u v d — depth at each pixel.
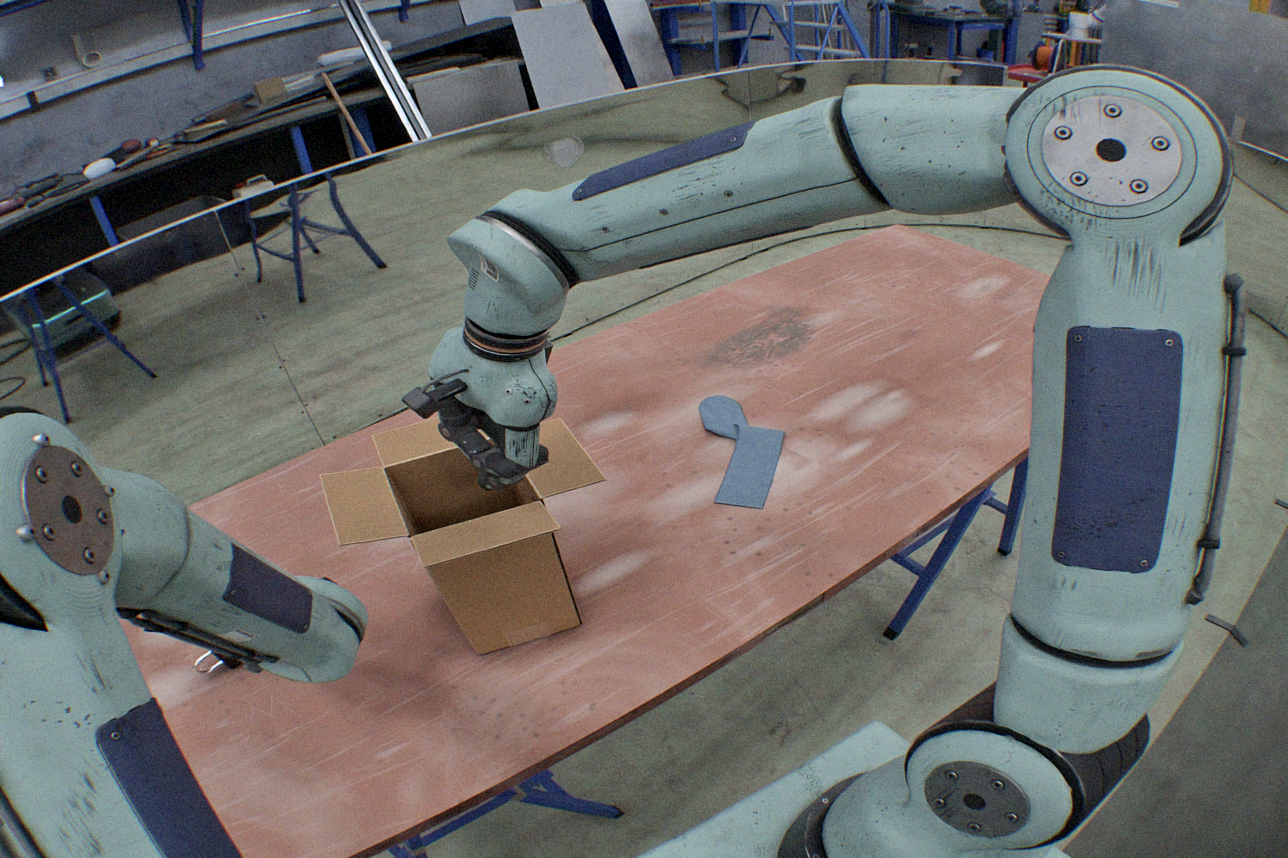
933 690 1.654
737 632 0.908
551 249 0.487
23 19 2.326
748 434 1.186
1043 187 0.290
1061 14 7.925
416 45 3.679
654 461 1.170
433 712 0.829
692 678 0.870
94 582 0.236
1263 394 2.470
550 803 1.156
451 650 0.904
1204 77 3.106
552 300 0.515
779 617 0.922
